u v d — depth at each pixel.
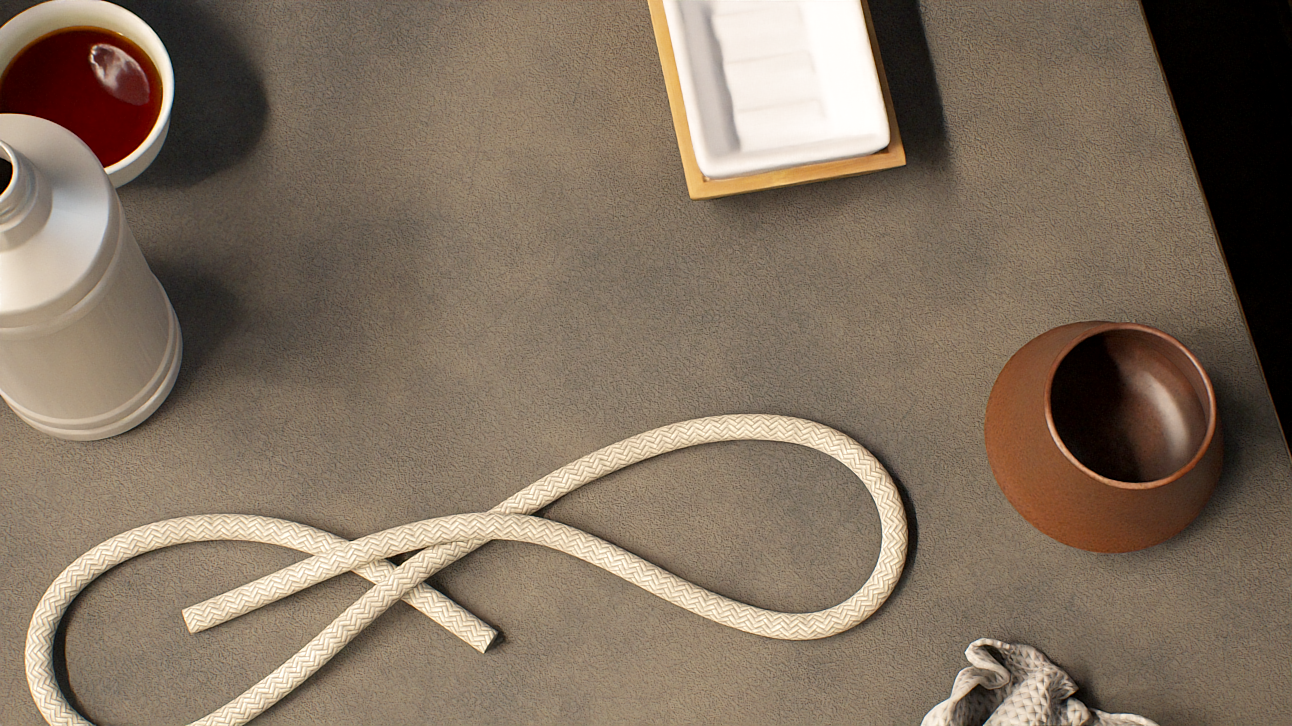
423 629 0.970
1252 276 1.964
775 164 0.987
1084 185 1.044
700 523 0.989
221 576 0.971
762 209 1.032
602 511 0.988
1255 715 0.978
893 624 0.981
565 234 1.024
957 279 1.028
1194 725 0.976
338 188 1.024
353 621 0.948
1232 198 1.984
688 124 0.993
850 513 0.994
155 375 0.958
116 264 0.851
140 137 0.981
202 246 1.013
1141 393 1.008
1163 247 1.037
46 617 0.951
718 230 1.028
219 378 0.996
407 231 1.020
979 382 1.014
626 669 0.969
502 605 0.974
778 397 1.007
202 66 1.037
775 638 0.977
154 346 0.941
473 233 1.022
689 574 0.983
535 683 0.966
